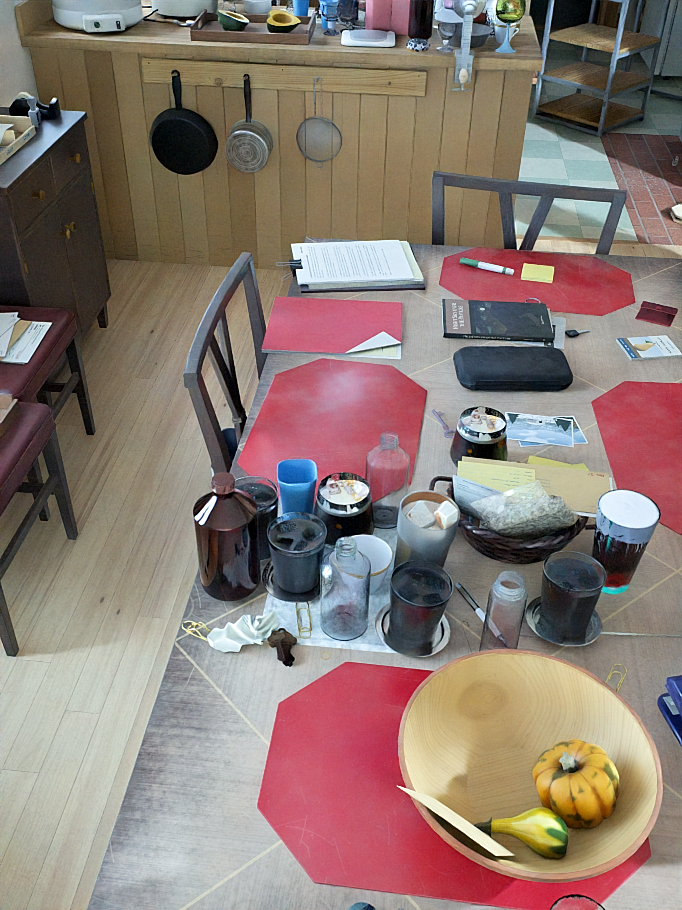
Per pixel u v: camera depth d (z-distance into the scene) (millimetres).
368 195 3655
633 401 1792
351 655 1274
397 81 3358
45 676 2162
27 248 2678
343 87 3391
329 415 1736
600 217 4409
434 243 2459
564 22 7670
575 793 1011
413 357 1916
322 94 3434
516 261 2288
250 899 1001
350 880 1017
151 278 3819
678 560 1438
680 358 1929
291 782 1112
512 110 3397
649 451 1662
